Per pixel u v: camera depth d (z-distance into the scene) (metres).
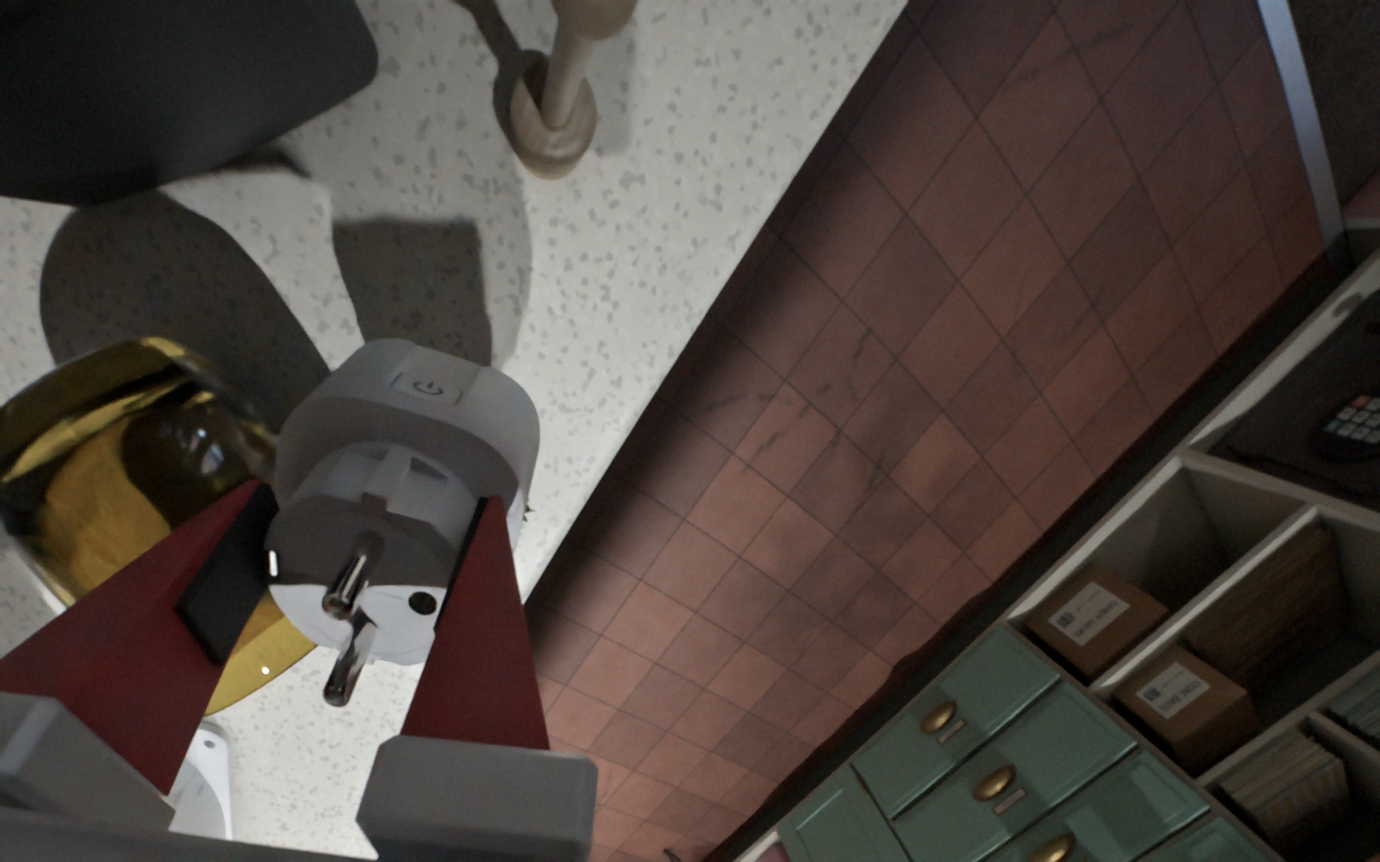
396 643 0.107
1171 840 0.828
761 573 1.202
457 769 0.057
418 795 0.056
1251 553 0.834
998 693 1.154
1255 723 0.888
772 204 0.148
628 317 0.165
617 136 0.134
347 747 0.267
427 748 0.058
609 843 1.759
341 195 0.136
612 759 1.522
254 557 0.092
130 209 0.130
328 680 0.093
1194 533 1.098
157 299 0.144
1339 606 0.883
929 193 0.765
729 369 0.924
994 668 1.179
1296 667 1.029
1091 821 0.926
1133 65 0.662
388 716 0.258
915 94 0.682
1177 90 0.681
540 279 0.155
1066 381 0.972
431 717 0.065
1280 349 0.854
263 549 0.095
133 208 0.130
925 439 1.033
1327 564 0.813
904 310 0.877
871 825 1.334
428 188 0.137
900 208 0.777
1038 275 0.848
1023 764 1.064
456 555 0.093
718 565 1.179
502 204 0.142
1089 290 0.866
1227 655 0.936
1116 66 0.663
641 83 0.127
